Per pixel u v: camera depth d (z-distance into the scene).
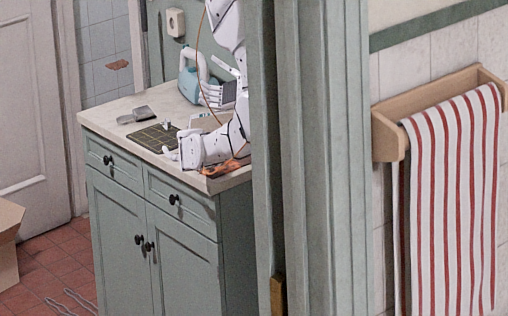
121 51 5.895
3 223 5.219
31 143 5.499
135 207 3.945
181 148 3.230
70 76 5.633
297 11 2.070
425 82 2.232
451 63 2.272
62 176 5.645
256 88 2.224
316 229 2.154
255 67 2.213
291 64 2.100
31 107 5.471
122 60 4.213
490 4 2.311
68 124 5.660
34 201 5.559
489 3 2.308
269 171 2.269
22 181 5.506
